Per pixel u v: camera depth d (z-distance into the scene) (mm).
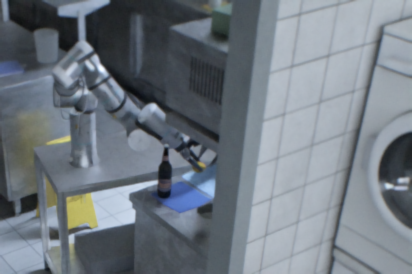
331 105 2258
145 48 5645
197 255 2726
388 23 2195
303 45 2047
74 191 3317
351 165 2491
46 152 3582
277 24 1949
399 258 2422
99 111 5805
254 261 2484
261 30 1919
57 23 6750
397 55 2149
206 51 2339
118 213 4553
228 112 2135
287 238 2518
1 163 4310
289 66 2062
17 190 4417
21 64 4270
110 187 3366
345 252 2653
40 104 4176
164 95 5644
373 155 2303
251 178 2225
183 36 2416
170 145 2934
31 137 4265
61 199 3319
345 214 2562
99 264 3733
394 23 2167
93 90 2900
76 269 3842
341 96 2261
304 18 1991
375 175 2330
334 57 2146
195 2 4998
